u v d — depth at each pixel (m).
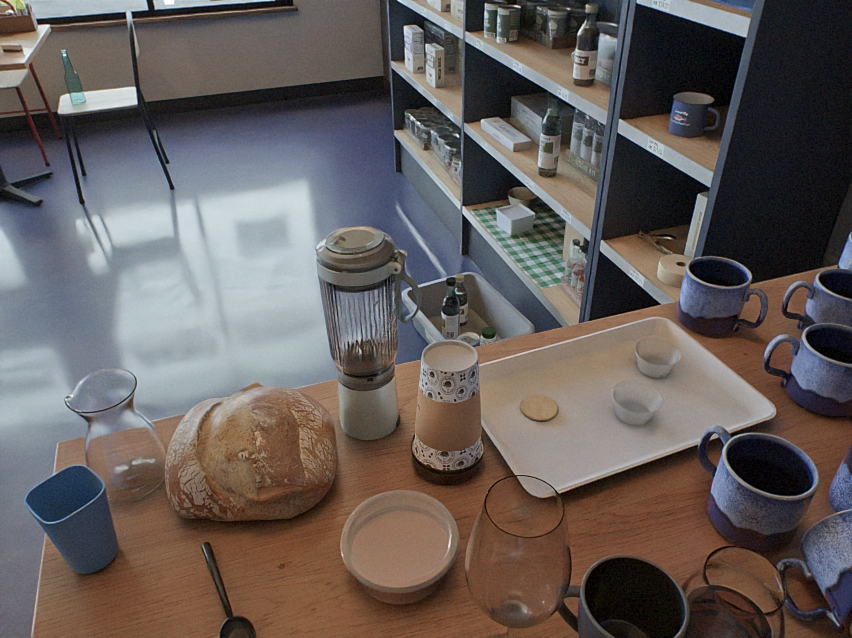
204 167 3.911
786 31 1.259
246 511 0.733
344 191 3.617
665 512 0.761
